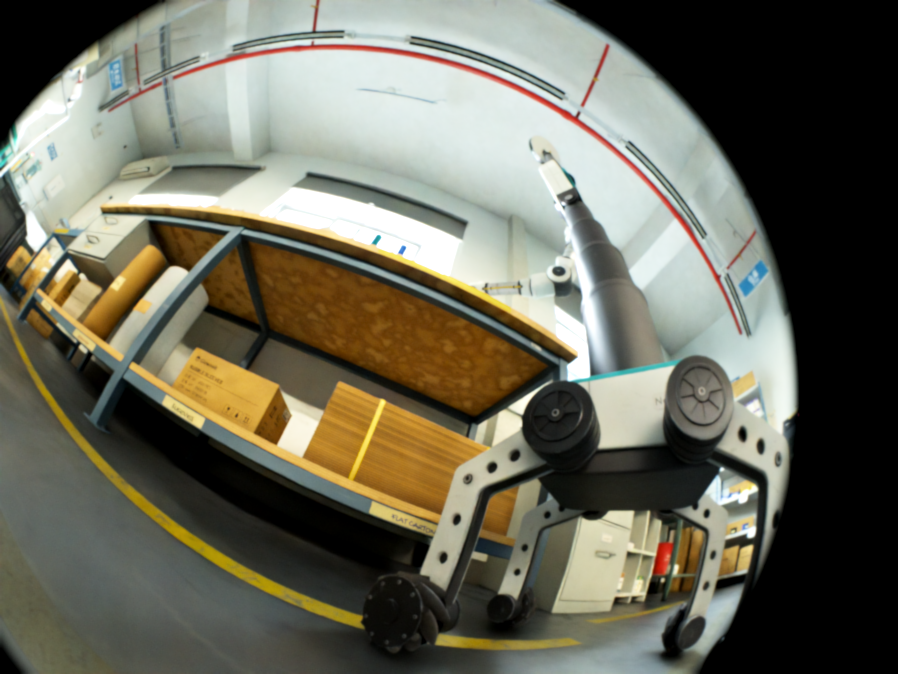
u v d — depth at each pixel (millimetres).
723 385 76
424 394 1319
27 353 379
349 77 1415
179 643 101
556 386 259
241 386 679
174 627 115
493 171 1914
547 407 256
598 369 322
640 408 205
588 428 205
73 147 1045
